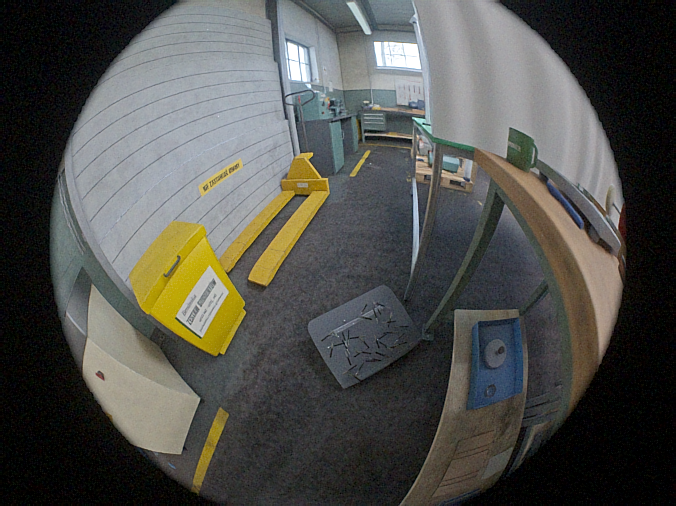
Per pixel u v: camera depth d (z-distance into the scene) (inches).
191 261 22.90
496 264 40.61
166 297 17.26
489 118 10.81
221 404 19.75
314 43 69.98
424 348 29.25
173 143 26.46
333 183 86.71
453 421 11.33
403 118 148.97
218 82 30.01
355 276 45.41
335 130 83.03
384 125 139.18
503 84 6.43
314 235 58.62
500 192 10.78
